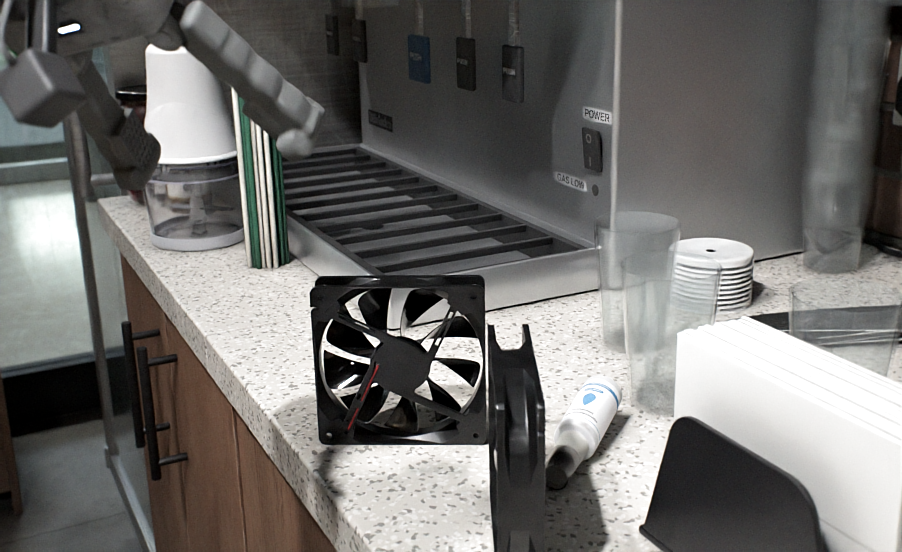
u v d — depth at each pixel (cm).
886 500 48.5
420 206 137.2
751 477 53.2
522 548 56.2
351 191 145.9
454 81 128.9
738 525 54.7
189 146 118.6
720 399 58.1
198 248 121.9
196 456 121.1
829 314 93.4
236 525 106.8
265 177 112.7
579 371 86.7
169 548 151.4
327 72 161.2
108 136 57.3
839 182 126.0
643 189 103.7
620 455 72.8
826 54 109.9
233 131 123.1
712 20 102.0
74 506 242.8
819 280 107.5
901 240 119.3
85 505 243.1
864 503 49.8
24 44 50.6
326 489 69.5
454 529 64.3
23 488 251.4
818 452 51.9
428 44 122.4
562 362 88.6
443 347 92.4
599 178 103.9
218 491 112.6
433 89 134.6
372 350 74.6
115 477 225.3
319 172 143.6
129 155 58.4
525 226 114.5
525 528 55.3
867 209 122.9
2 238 460.3
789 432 53.6
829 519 52.0
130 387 130.5
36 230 471.7
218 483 111.9
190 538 133.6
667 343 92.2
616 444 74.4
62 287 394.3
